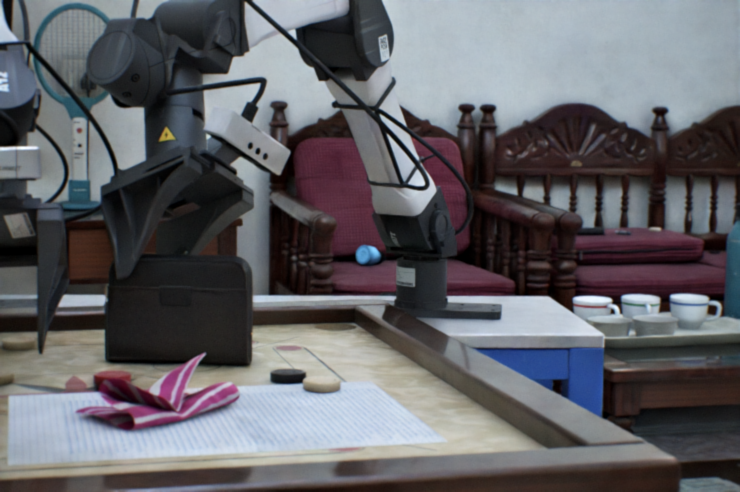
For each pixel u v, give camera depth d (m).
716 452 3.443
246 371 1.172
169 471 0.780
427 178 1.376
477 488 0.791
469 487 0.789
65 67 3.507
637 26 3.943
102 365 1.189
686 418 3.716
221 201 1.230
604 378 2.271
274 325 1.418
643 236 3.585
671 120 4.002
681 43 3.985
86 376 1.141
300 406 1.037
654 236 3.594
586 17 3.899
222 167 1.204
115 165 1.381
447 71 3.808
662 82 3.982
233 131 1.162
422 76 3.791
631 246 3.556
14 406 1.023
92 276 3.159
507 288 3.248
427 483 0.782
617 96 3.950
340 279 3.227
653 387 2.289
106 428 0.958
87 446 0.907
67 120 3.554
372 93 1.494
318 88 3.718
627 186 3.925
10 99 1.111
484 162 3.794
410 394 1.087
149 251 3.188
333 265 3.465
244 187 1.224
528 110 3.883
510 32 3.844
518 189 3.845
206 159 1.196
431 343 1.215
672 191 4.027
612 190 3.976
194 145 1.189
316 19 1.406
